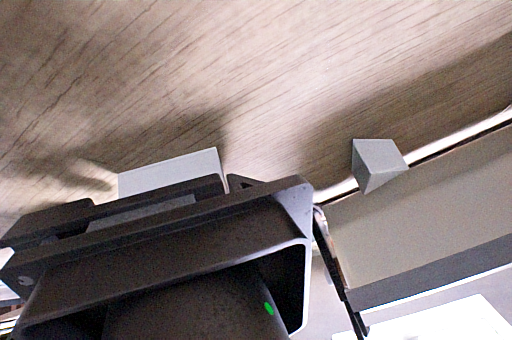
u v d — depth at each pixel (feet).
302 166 0.601
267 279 0.308
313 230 0.780
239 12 0.195
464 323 4.847
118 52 0.193
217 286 0.181
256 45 0.234
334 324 5.973
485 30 0.297
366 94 0.378
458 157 0.662
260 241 0.196
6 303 2.181
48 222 0.235
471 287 4.785
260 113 0.348
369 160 0.515
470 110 0.595
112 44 0.184
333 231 0.710
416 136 0.660
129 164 0.361
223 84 0.273
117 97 0.238
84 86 0.211
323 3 0.207
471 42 0.316
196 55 0.224
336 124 0.447
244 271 0.217
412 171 0.738
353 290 0.632
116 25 0.171
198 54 0.224
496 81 0.469
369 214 0.676
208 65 0.241
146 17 0.174
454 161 0.660
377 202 0.721
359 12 0.226
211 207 0.228
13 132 0.225
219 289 0.179
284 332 0.184
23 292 0.193
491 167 0.557
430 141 0.758
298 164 0.581
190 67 0.236
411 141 0.690
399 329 5.242
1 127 0.214
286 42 0.241
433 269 0.564
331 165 0.664
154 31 0.187
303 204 0.261
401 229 0.623
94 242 0.197
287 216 0.226
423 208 0.612
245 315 0.166
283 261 0.300
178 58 0.221
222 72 0.255
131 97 0.245
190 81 0.253
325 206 0.857
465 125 0.715
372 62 0.306
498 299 4.217
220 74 0.257
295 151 0.507
